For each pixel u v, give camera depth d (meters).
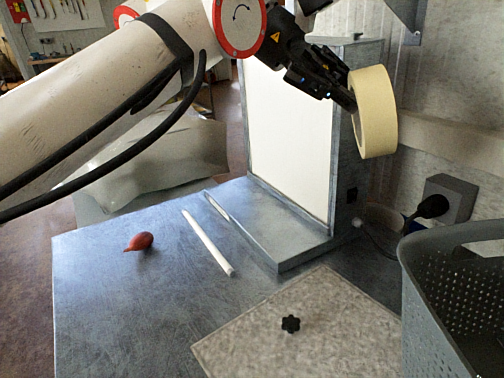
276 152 0.803
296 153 0.727
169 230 0.808
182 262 0.701
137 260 0.716
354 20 0.717
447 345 0.277
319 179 0.681
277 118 0.752
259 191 0.888
